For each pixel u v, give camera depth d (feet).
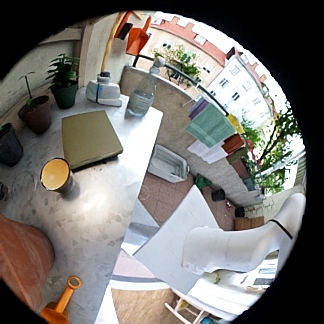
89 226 0.487
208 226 1.018
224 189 5.153
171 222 0.862
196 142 2.290
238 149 1.647
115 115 0.863
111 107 0.896
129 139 0.803
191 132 1.885
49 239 0.356
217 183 4.938
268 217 3.003
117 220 0.557
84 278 0.342
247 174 2.572
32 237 0.213
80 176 0.566
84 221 0.487
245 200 5.148
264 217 3.432
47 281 0.216
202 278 2.058
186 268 0.695
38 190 0.424
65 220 0.445
